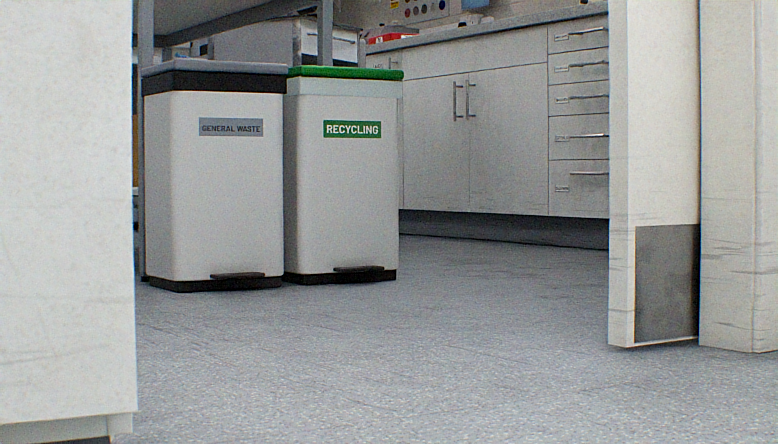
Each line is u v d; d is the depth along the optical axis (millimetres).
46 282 660
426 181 4584
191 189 2442
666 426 1127
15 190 647
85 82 668
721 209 1623
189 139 2434
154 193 2528
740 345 1597
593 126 3714
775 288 1589
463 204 4368
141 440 1075
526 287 2554
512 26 4017
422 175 4608
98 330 679
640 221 1604
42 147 655
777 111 1576
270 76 2533
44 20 651
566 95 3825
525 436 1096
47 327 661
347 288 2549
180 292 2450
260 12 3275
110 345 684
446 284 2633
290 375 1441
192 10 3373
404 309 2149
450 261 3326
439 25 5548
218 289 2498
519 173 4063
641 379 1394
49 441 683
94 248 676
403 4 5811
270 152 2543
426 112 4567
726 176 1612
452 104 4408
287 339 1758
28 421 656
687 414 1182
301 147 2598
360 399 1286
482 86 4235
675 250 1645
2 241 644
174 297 2360
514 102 4073
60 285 665
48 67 654
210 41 3969
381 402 1268
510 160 4105
